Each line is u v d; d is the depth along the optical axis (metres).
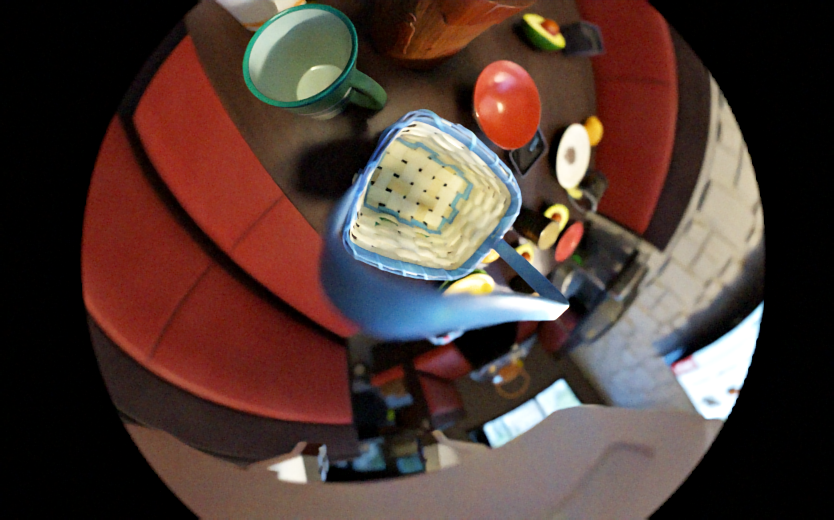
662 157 0.240
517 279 0.486
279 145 0.152
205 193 0.271
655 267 0.520
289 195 0.193
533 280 0.171
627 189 0.474
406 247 0.222
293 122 0.143
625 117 0.300
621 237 0.723
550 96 0.202
